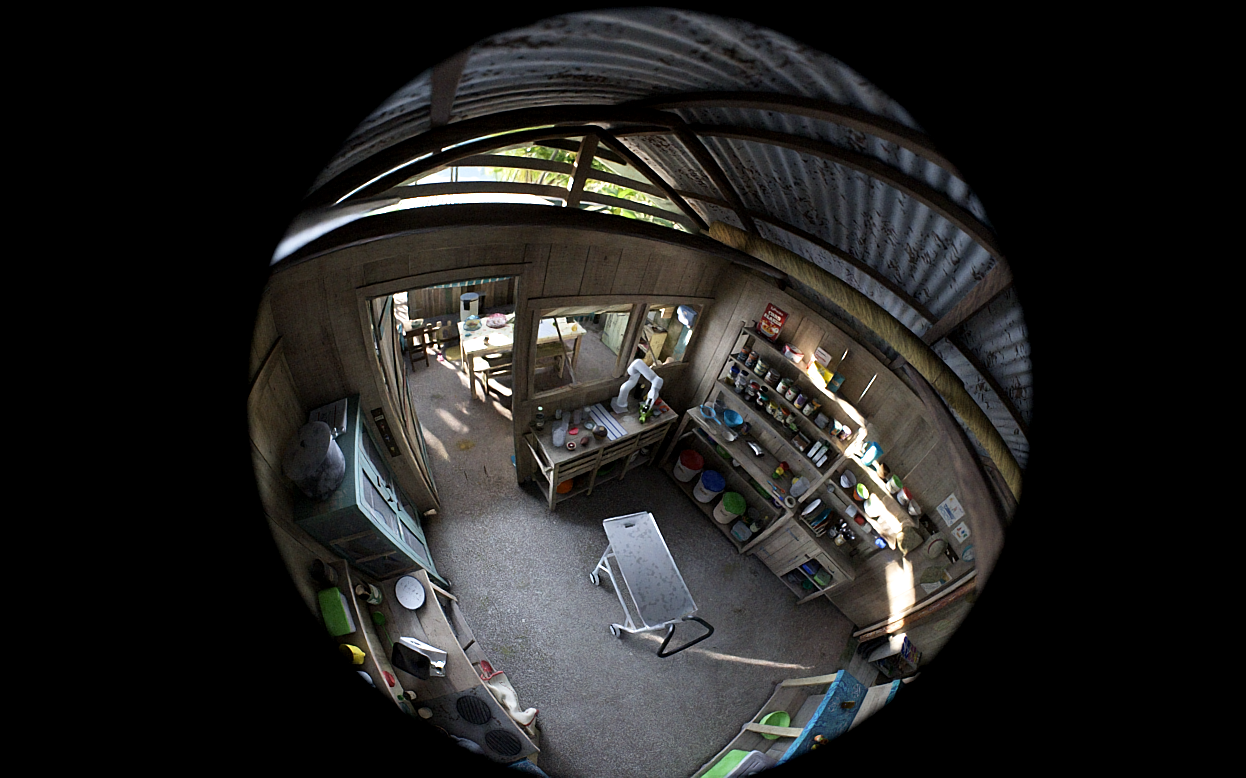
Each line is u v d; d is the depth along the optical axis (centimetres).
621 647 161.5
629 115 56.0
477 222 53.0
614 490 291.7
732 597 218.2
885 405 166.2
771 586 232.6
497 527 216.5
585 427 235.8
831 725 49.0
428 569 126.1
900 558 151.8
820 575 205.0
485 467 260.5
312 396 74.6
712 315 282.7
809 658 156.2
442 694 48.9
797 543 212.1
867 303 87.3
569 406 243.6
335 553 59.0
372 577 85.9
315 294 55.1
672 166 127.8
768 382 226.6
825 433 194.2
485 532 207.8
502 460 275.0
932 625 93.8
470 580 166.9
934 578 109.7
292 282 38.5
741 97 36.1
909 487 150.8
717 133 66.4
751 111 49.0
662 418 273.1
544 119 45.3
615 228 81.2
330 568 43.2
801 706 103.5
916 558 136.3
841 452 182.3
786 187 85.3
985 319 37.2
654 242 176.6
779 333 221.4
